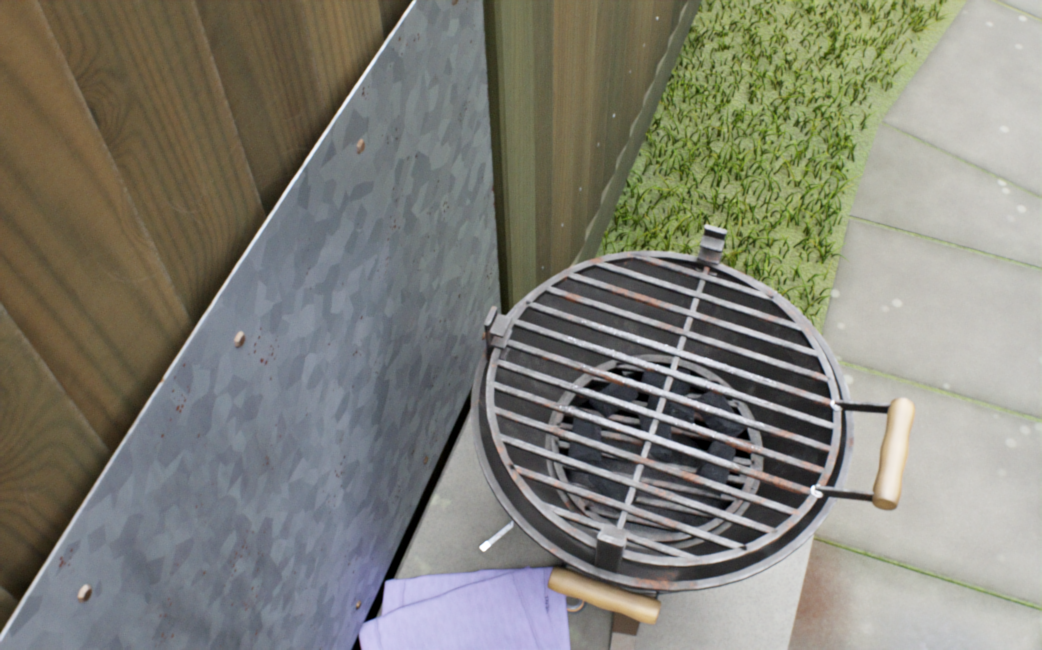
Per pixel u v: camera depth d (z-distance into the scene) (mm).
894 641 1651
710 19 2514
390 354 976
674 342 1090
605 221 2088
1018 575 1712
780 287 2033
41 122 472
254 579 809
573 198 1748
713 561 860
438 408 1192
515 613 1167
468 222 1098
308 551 910
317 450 864
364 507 1030
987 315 2019
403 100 829
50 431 543
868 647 1646
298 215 706
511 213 1273
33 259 502
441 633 1154
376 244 862
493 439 914
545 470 1015
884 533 1759
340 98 785
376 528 1089
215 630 763
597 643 1156
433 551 1219
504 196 1236
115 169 531
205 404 654
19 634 524
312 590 948
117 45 516
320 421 852
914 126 2320
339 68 767
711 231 1005
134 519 607
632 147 2154
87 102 513
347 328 852
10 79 446
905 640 1652
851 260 2098
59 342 543
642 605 925
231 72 631
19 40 442
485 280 1233
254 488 762
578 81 1535
